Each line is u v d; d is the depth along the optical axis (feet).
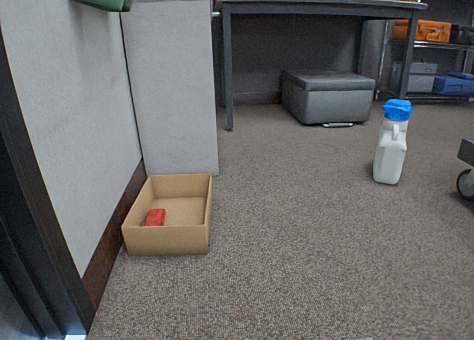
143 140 3.625
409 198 3.299
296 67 7.367
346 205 3.207
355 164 4.181
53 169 1.622
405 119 3.422
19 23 1.294
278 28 6.901
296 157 4.453
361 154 4.513
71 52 1.887
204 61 3.276
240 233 2.799
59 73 1.722
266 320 1.933
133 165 3.338
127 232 2.408
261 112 6.972
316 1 4.689
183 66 3.277
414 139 5.113
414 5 4.807
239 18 6.547
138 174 3.486
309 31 6.995
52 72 1.637
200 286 2.217
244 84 7.434
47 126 1.575
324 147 4.810
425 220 2.897
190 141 3.693
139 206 2.854
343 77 5.756
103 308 2.019
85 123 2.100
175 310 2.017
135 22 3.015
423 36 6.264
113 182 2.640
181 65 3.270
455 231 2.703
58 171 1.678
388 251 2.508
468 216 2.917
